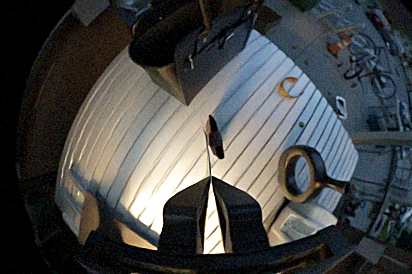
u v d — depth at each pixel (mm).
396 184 1967
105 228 274
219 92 397
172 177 375
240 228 64
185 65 195
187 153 383
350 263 450
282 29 1254
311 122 493
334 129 535
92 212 259
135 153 340
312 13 1423
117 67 292
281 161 442
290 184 410
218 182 115
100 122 295
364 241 460
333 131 534
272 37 1221
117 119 315
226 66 396
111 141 313
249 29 287
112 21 205
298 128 476
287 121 462
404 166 1909
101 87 281
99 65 323
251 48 414
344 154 567
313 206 349
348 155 579
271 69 438
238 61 405
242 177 430
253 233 62
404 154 1300
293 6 1305
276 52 454
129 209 346
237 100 413
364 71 1859
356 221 1939
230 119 423
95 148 293
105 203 316
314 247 53
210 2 205
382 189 2294
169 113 362
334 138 537
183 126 387
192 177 390
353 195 1608
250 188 439
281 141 473
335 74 1515
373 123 1695
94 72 318
